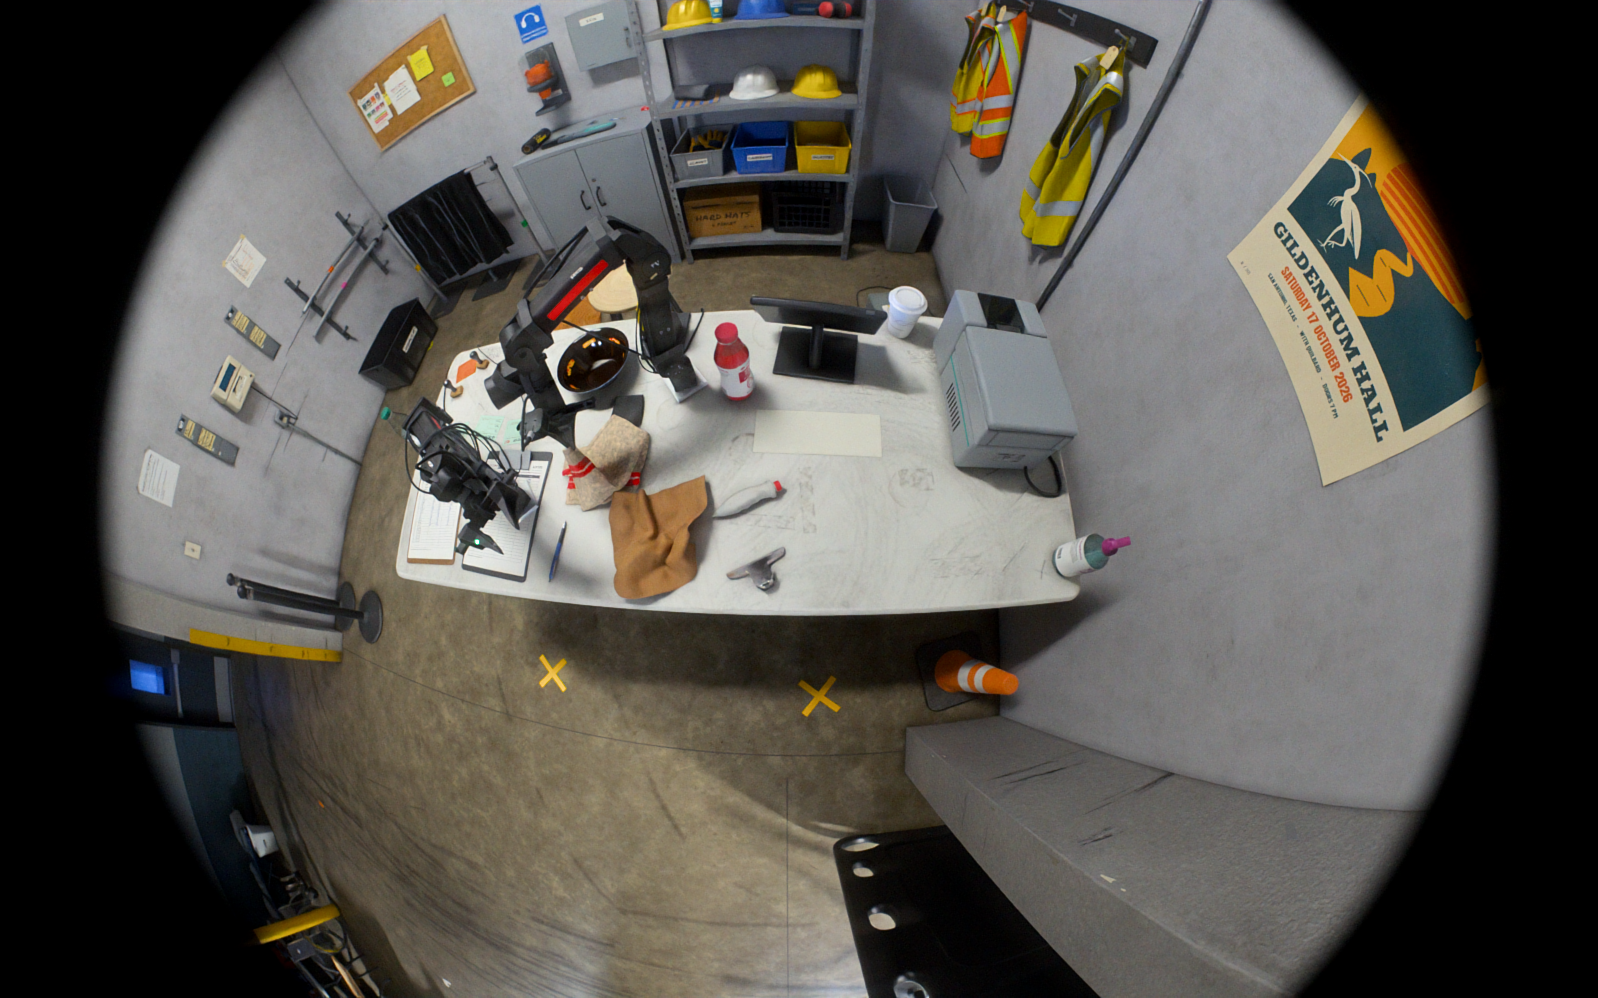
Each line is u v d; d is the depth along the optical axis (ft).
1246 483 1.353
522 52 2.406
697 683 4.544
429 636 4.533
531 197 4.492
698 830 3.945
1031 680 3.785
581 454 2.371
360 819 3.077
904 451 2.790
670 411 2.881
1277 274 0.807
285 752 2.982
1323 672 0.627
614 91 3.793
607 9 2.115
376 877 2.570
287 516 3.340
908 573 2.540
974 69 2.915
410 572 2.475
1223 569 1.524
